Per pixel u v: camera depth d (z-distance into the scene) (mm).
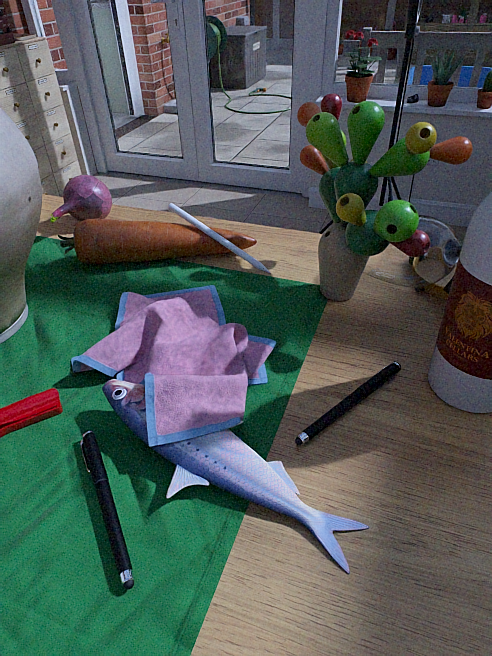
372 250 439
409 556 319
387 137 2451
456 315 375
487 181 2411
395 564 316
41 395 422
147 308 467
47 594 306
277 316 532
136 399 388
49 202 802
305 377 456
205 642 283
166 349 436
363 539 330
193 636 285
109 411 428
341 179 466
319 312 535
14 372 472
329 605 297
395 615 292
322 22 2336
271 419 415
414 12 1723
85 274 614
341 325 517
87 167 3277
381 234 387
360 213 408
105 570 317
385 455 383
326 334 506
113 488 366
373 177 461
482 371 380
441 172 2462
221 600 301
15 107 2556
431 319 520
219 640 284
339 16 2328
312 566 316
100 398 441
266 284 583
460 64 2386
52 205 791
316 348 488
